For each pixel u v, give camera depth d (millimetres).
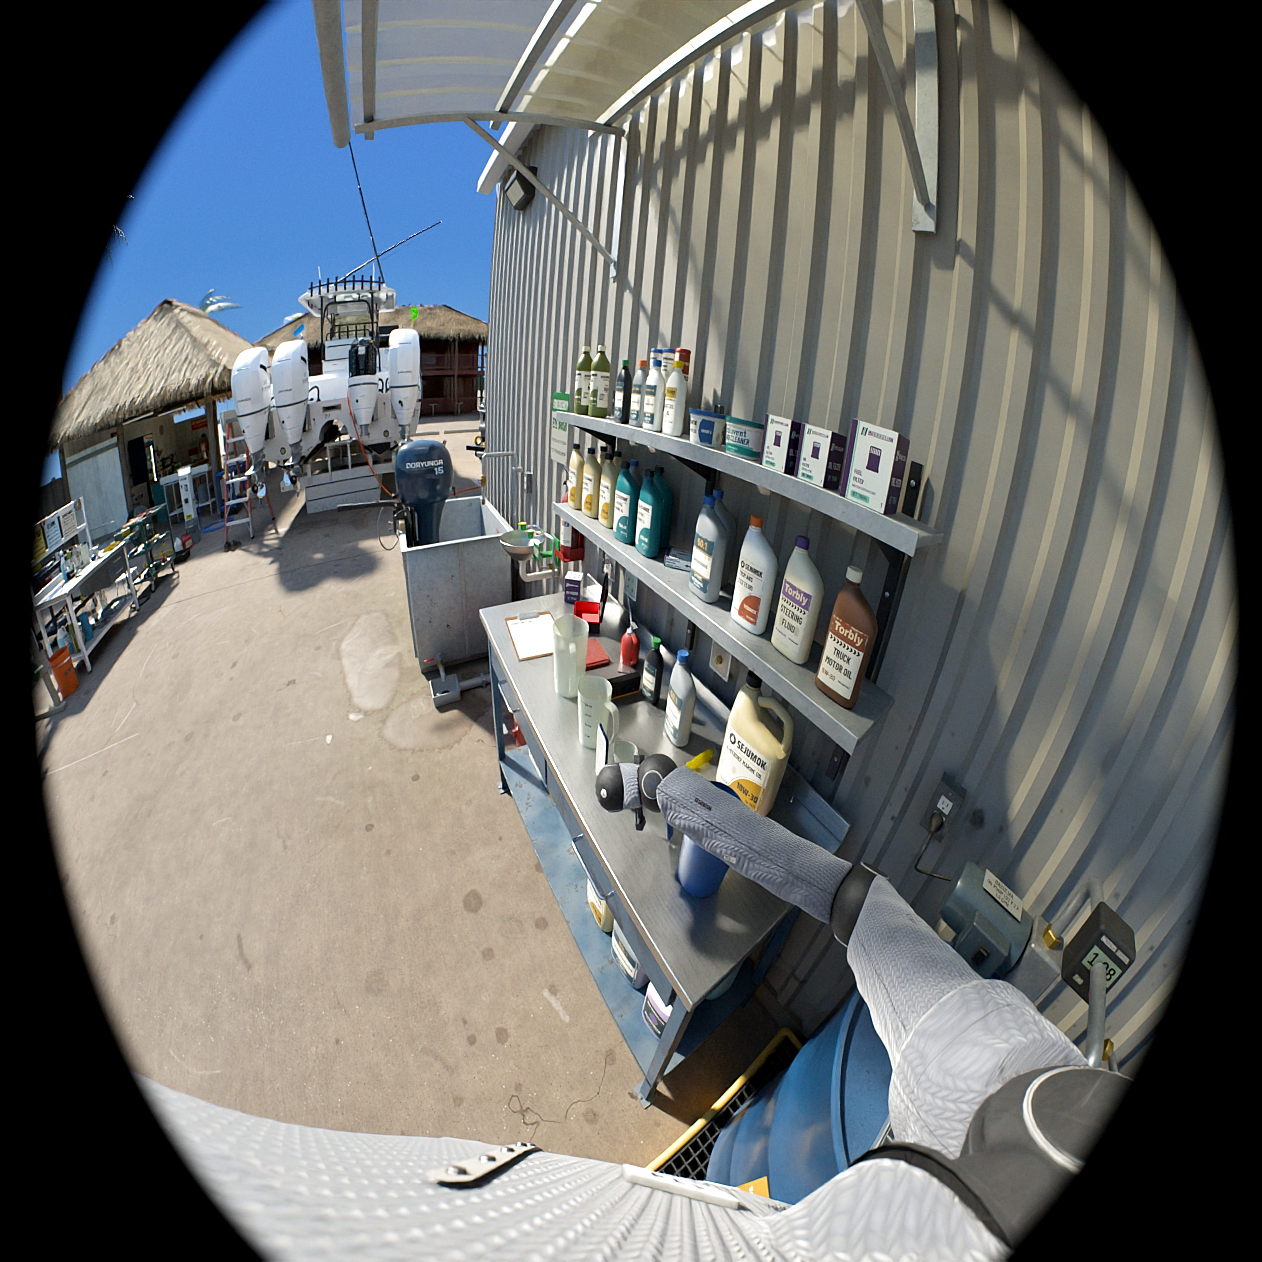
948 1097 126
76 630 1414
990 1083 107
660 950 743
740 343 1126
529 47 738
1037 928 403
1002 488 573
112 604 2239
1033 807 556
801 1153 434
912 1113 147
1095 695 443
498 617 1758
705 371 1275
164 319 4135
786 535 1114
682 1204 109
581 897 1547
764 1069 1070
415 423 6285
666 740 1269
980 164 413
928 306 635
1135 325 255
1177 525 257
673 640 1659
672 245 1281
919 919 347
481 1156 122
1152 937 258
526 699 1340
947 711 751
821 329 886
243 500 4619
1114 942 196
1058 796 516
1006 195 400
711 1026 1172
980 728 681
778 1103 596
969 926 472
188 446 7904
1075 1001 407
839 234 766
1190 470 215
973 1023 151
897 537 587
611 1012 1193
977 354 570
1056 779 520
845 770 1009
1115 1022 296
